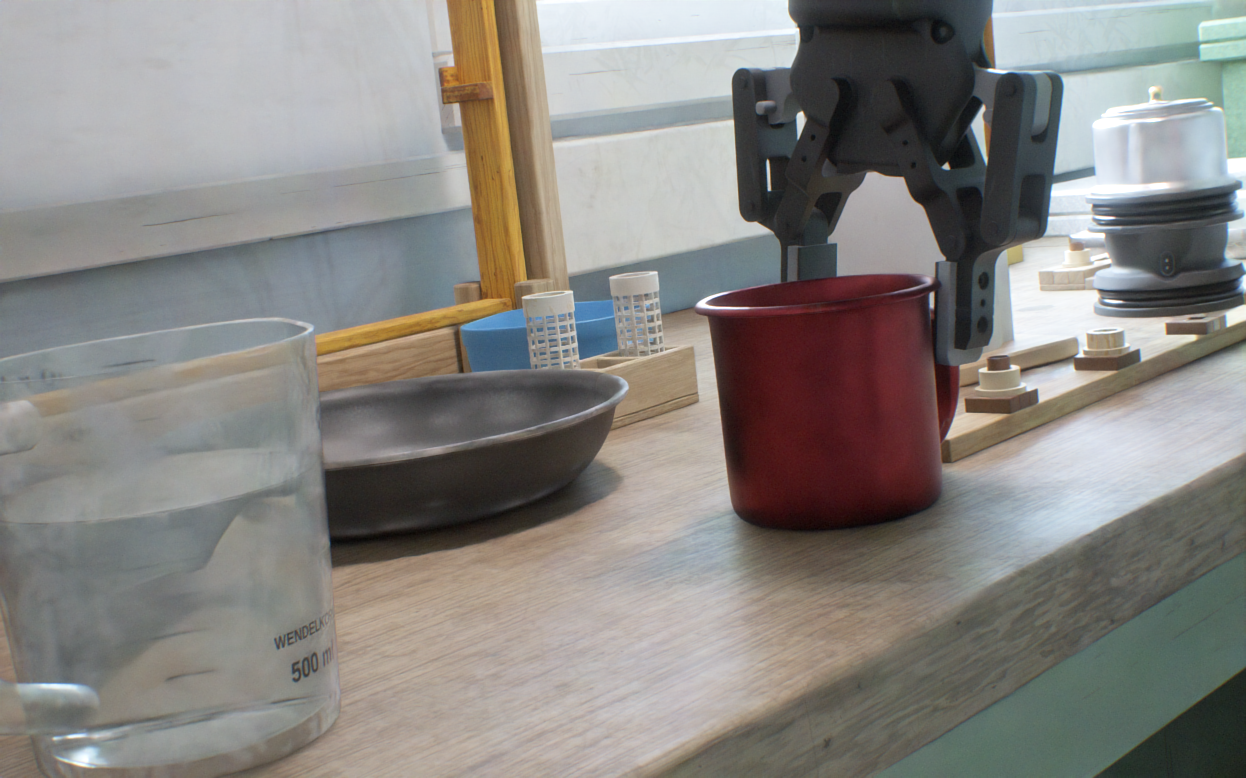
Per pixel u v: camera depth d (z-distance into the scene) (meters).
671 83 1.366
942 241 0.660
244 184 1.095
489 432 0.860
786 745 0.477
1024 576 0.568
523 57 1.102
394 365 1.120
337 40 1.154
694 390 0.954
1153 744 1.006
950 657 0.536
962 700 0.541
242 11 1.100
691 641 0.534
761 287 0.707
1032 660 0.571
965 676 0.542
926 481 0.655
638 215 1.310
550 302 0.883
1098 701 0.677
